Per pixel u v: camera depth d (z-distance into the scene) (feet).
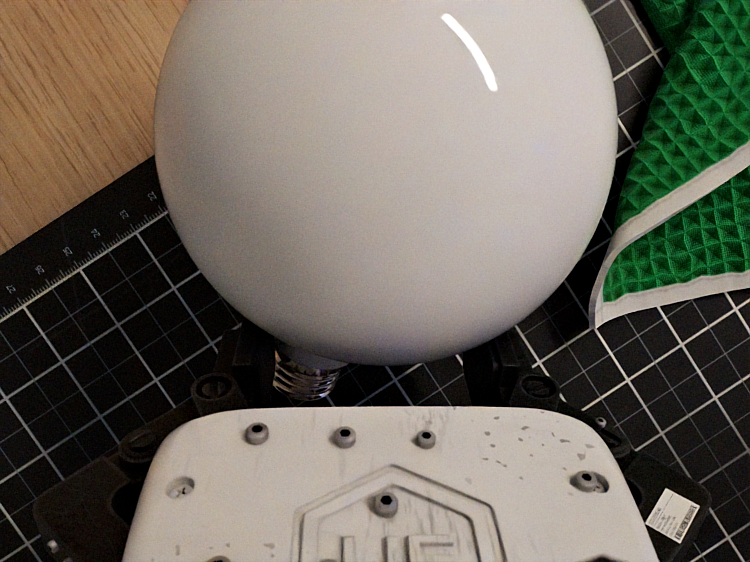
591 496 0.419
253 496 0.404
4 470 0.812
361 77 0.403
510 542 0.382
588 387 0.834
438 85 0.405
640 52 0.817
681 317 0.834
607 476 0.436
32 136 0.803
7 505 0.814
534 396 0.575
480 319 0.497
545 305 0.827
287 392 0.751
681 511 0.497
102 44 0.802
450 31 0.408
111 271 0.806
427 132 0.407
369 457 0.433
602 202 0.519
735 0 0.761
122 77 0.804
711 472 0.845
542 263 0.483
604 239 0.826
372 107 0.403
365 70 0.403
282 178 0.423
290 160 0.418
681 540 0.474
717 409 0.842
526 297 0.505
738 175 0.807
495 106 0.415
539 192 0.444
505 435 0.459
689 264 0.822
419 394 0.827
